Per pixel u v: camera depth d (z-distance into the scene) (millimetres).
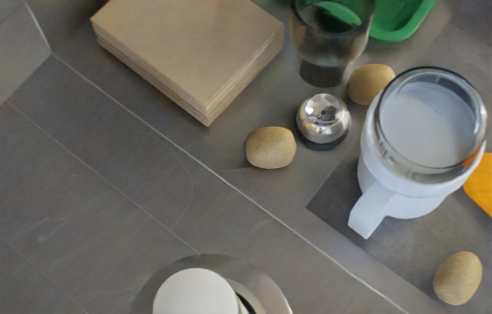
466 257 605
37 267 655
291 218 670
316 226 667
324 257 654
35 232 669
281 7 766
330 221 668
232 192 682
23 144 706
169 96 717
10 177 692
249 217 671
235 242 662
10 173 694
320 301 638
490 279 641
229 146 701
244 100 721
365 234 618
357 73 682
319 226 666
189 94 672
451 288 597
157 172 691
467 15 758
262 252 658
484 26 752
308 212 672
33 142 707
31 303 641
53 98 726
